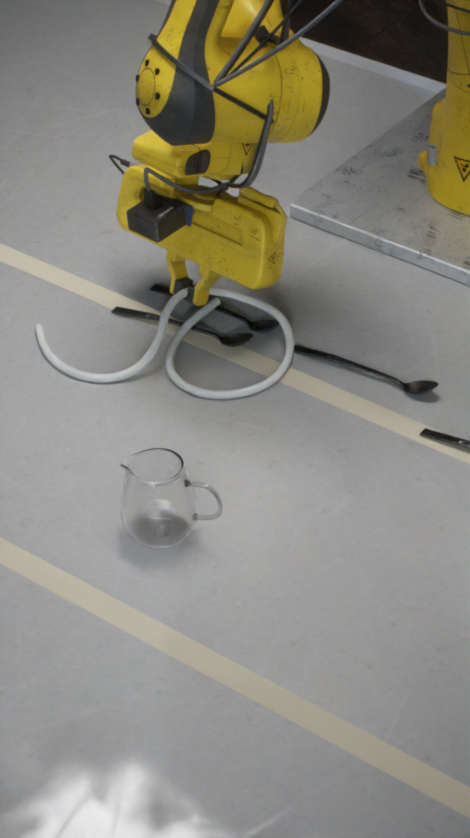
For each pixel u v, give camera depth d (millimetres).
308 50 1695
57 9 2479
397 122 2222
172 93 1625
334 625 1558
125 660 1531
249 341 1878
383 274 1968
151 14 2462
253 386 1805
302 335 1885
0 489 1705
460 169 2006
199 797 1416
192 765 1441
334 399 1800
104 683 1511
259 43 1674
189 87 1619
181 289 1874
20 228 2054
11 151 2187
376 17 4113
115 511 1678
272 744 1456
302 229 2041
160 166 1747
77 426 1776
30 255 2011
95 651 1540
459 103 1969
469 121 1970
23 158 2174
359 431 1761
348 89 2288
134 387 1822
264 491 1695
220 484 1704
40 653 1540
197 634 1553
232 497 1690
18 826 1398
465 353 1855
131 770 1438
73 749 1457
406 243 1981
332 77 2314
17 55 2378
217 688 1504
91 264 1995
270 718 1478
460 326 1891
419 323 1897
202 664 1525
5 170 2153
